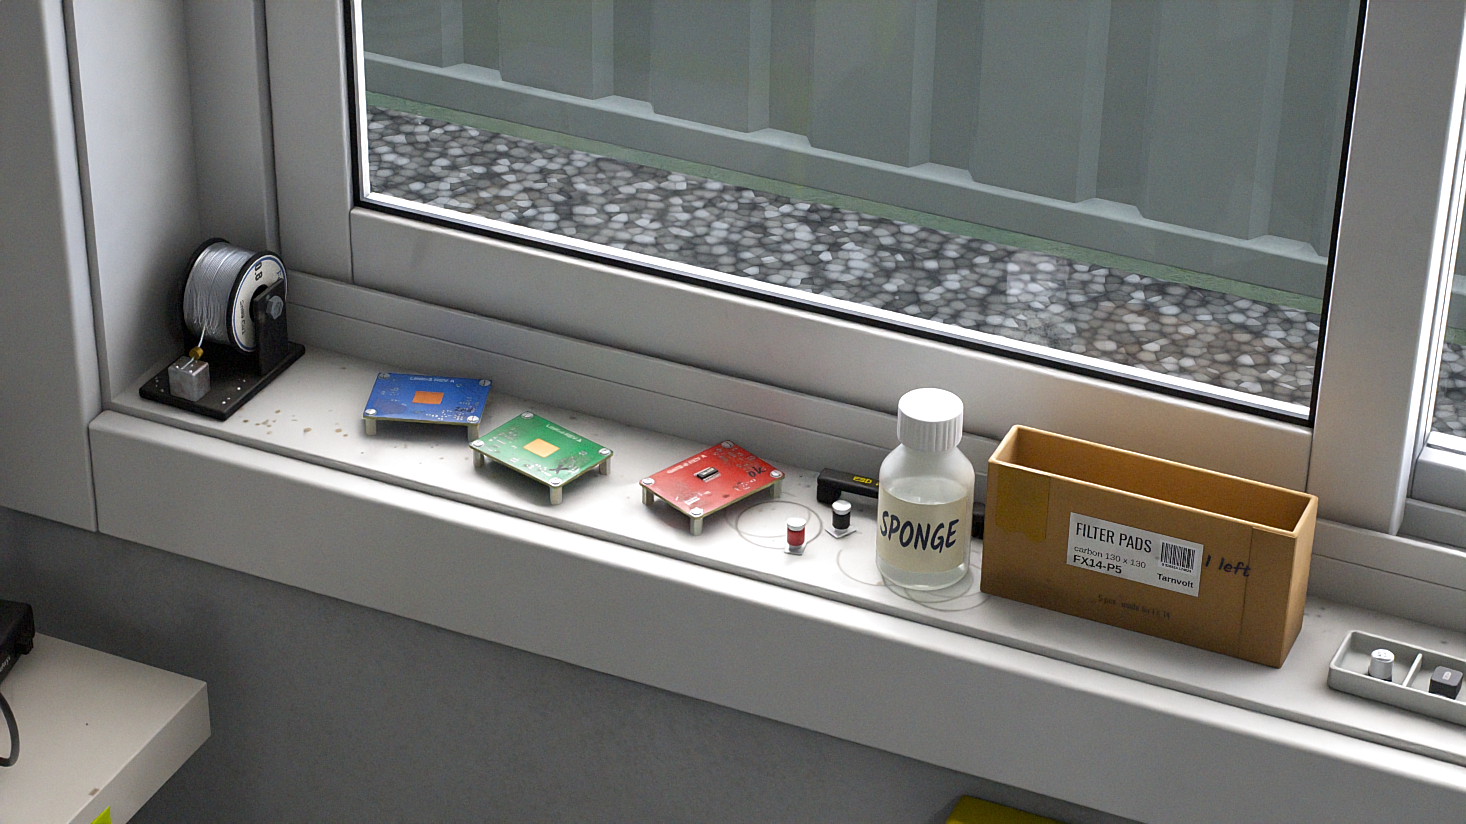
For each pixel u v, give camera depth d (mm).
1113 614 1514
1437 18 1387
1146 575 1495
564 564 1576
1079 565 1508
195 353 1661
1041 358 1556
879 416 1594
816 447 1618
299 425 1653
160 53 1638
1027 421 1569
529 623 1604
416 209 1671
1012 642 1510
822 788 1601
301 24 1632
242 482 1637
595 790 1664
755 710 1571
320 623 1687
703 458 1612
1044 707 1500
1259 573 1470
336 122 1652
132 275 1662
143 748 1637
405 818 1730
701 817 1643
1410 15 1391
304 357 1710
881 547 1538
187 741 1677
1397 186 1431
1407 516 1540
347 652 1689
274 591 1689
